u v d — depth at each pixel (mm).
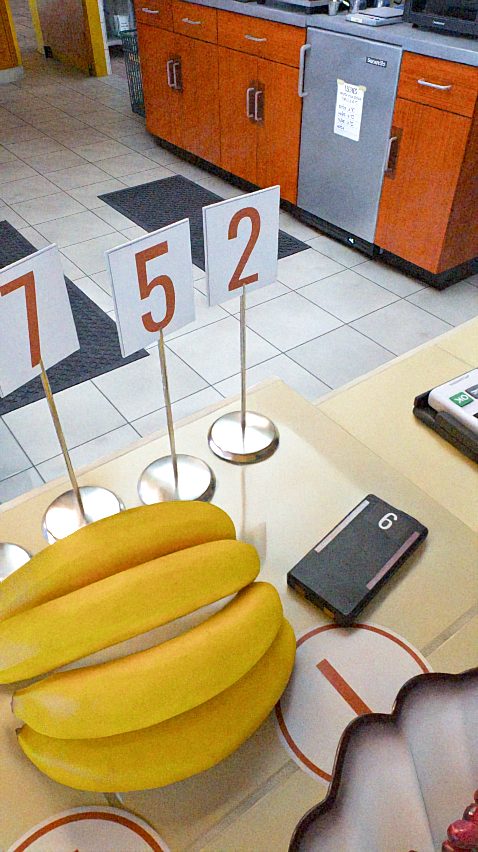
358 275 2718
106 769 302
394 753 302
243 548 349
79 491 436
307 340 2343
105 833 306
